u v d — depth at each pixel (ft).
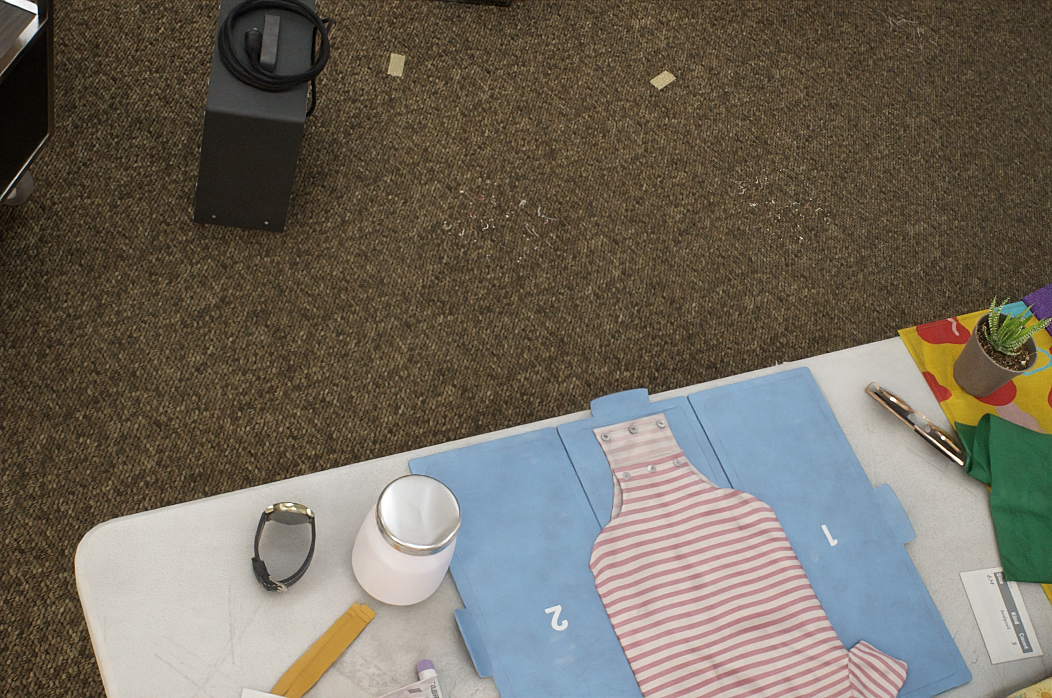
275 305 7.625
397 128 8.574
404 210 8.232
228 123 7.090
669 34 9.750
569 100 9.109
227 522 4.227
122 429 6.966
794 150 9.433
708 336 8.323
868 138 9.718
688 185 8.971
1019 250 9.518
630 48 9.555
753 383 5.050
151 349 7.264
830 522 4.804
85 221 7.589
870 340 8.661
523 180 8.613
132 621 3.972
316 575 4.211
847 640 4.561
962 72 10.465
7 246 7.365
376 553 4.014
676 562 4.536
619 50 9.513
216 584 4.107
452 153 8.580
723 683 4.335
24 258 7.353
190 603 4.052
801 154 9.430
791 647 4.471
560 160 8.789
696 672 4.334
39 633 6.275
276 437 7.183
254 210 7.707
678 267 8.560
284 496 4.327
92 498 6.717
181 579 4.085
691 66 9.622
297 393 7.360
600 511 4.584
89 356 7.140
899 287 8.988
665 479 4.704
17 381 6.947
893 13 10.636
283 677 3.995
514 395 7.722
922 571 4.816
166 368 7.227
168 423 7.056
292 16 7.496
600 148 8.942
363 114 8.564
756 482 4.814
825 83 9.922
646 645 4.339
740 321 8.456
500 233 8.330
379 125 8.549
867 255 9.068
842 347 8.565
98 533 4.090
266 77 7.096
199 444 7.040
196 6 8.704
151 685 3.884
